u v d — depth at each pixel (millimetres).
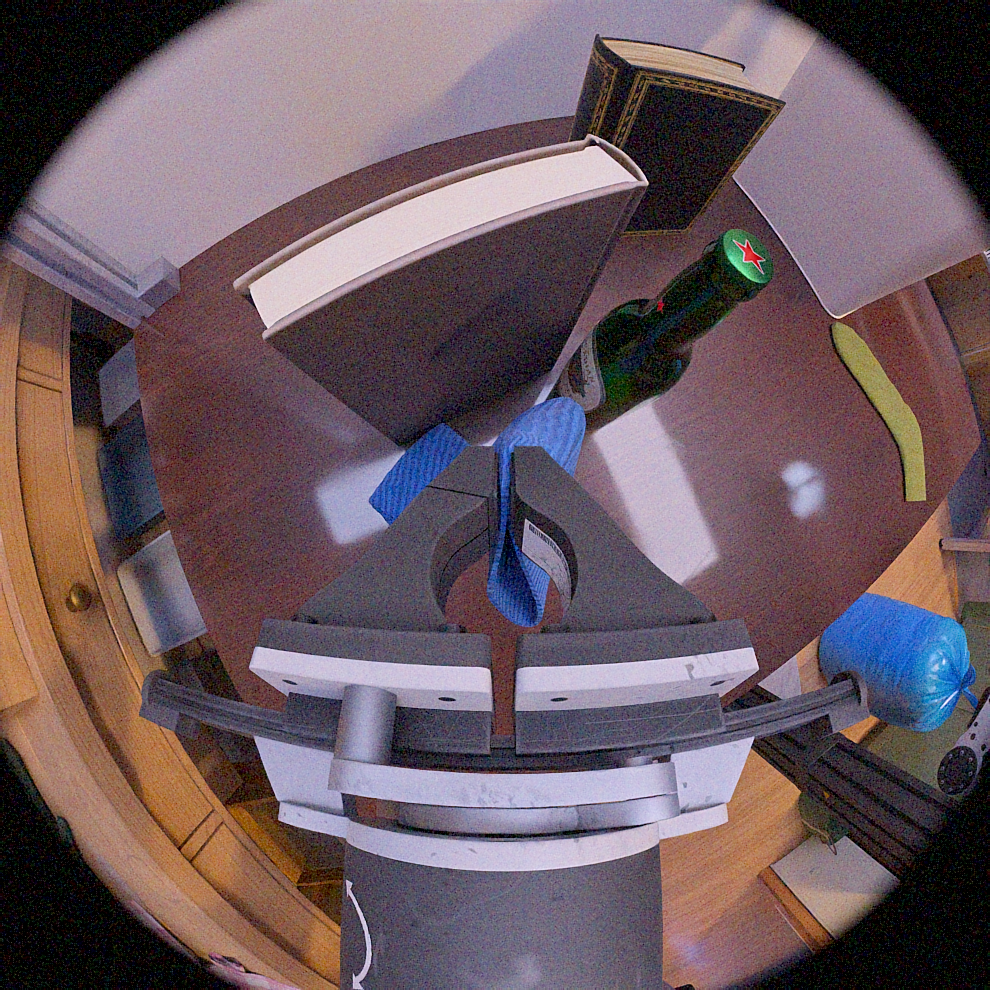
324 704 65
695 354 334
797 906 742
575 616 75
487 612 316
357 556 313
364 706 55
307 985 168
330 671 58
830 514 336
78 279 201
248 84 164
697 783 57
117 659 293
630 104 168
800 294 347
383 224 109
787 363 340
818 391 341
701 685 60
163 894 158
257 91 176
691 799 55
